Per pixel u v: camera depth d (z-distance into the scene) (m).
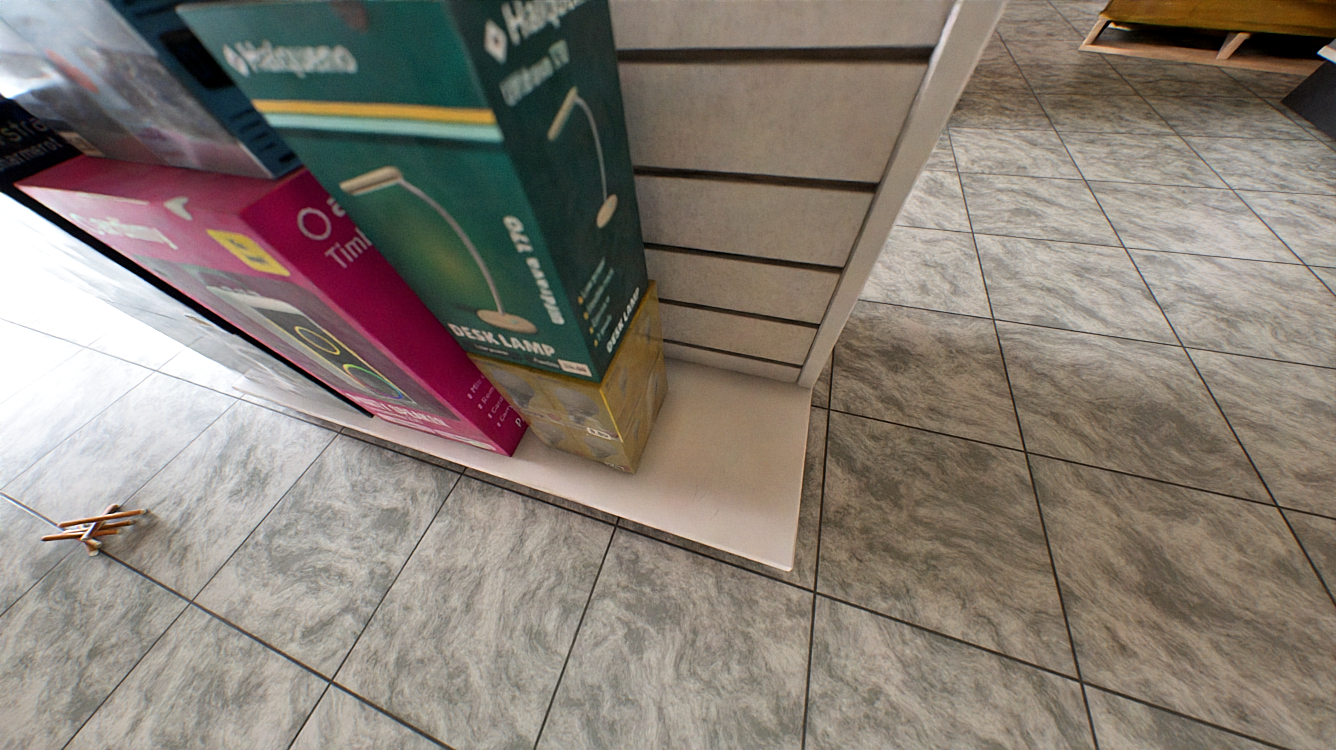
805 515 0.609
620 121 0.281
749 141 0.351
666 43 0.309
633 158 0.400
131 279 0.411
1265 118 1.178
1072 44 1.659
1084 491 0.594
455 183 0.207
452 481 0.696
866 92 0.295
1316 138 1.093
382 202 0.239
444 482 0.696
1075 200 1.021
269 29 0.166
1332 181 0.976
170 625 0.593
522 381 0.405
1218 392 0.670
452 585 0.593
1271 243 0.868
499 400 0.545
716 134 0.355
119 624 0.601
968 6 0.241
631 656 0.520
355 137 0.202
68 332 1.063
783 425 0.597
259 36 0.171
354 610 0.584
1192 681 0.459
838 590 0.545
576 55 0.214
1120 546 0.547
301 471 0.736
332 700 0.520
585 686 0.506
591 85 0.235
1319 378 0.669
